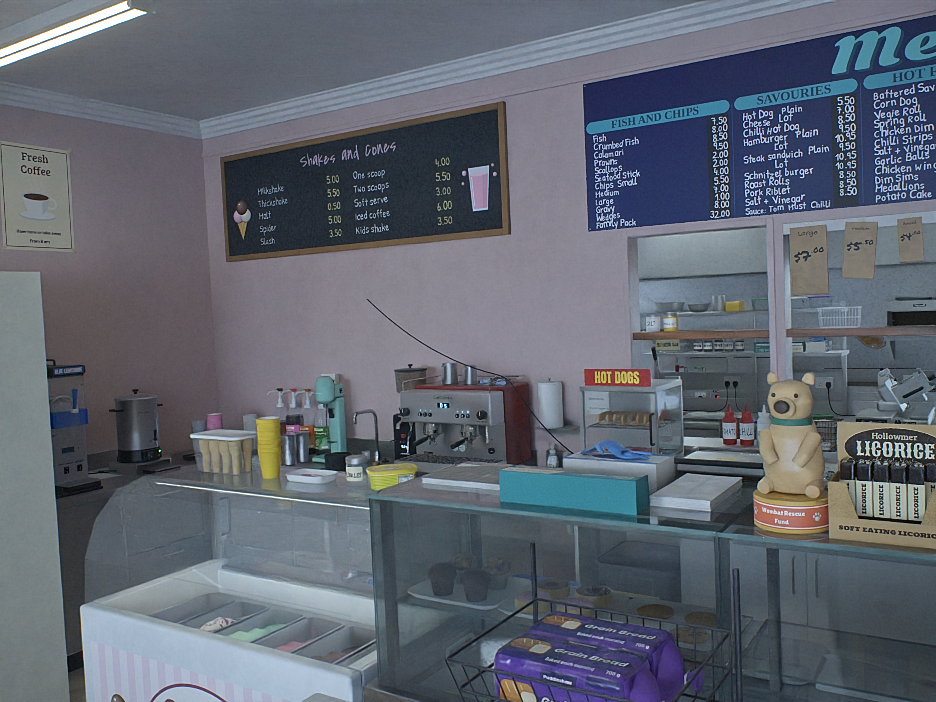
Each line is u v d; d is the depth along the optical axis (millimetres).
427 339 4818
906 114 3424
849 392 5907
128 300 5246
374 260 4991
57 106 4828
